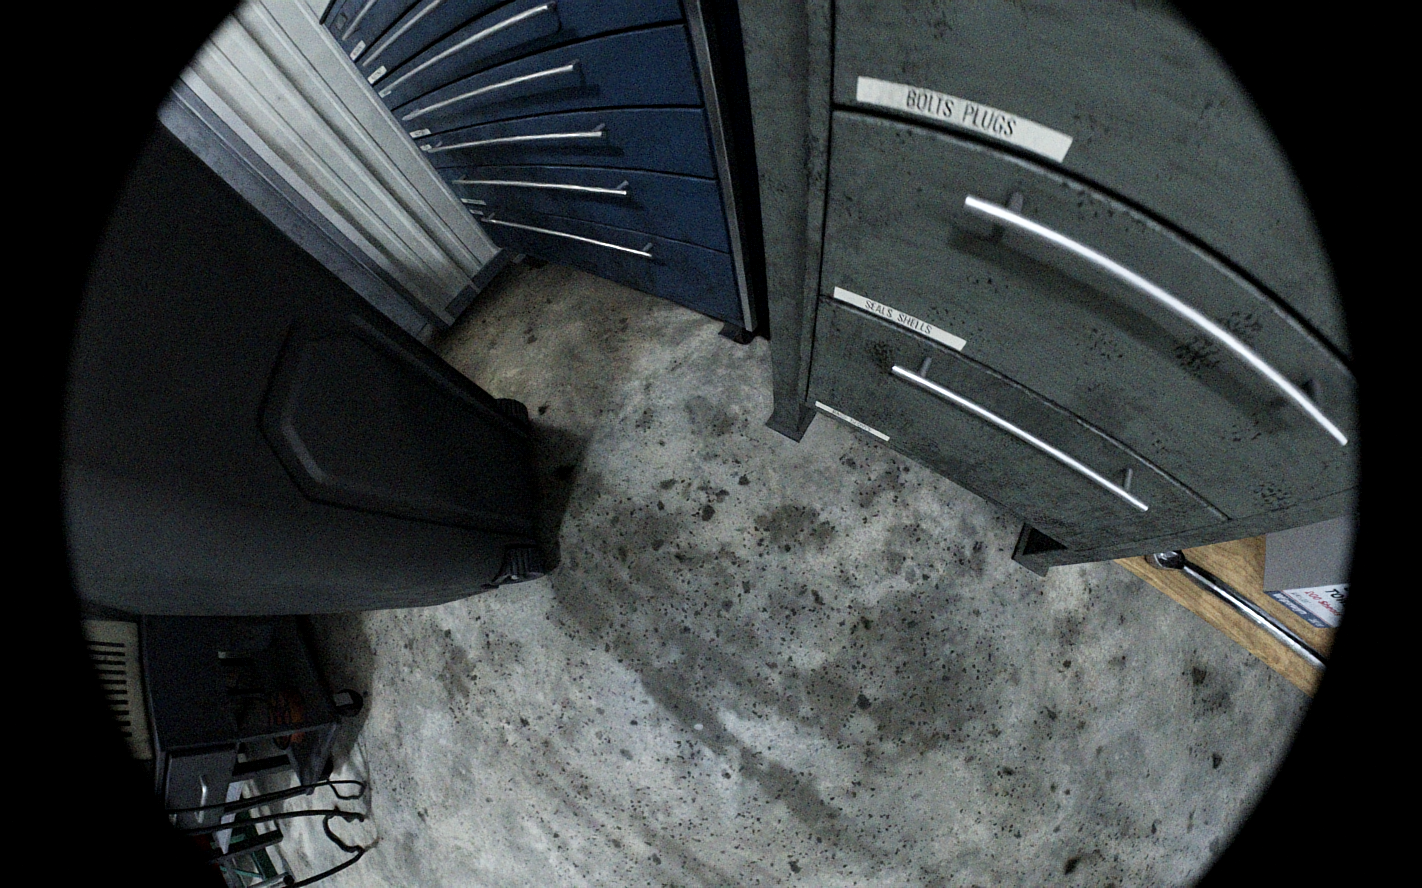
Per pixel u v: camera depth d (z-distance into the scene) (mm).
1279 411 110
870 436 574
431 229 999
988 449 400
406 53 392
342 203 718
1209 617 337
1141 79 71
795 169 267
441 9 292
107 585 128
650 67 315
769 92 213
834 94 177
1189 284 122
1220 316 116
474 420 710
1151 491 255
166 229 159
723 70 304
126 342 132
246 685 852
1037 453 344
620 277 845
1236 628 307
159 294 163
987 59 112
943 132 165
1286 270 69
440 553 519
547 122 466
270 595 327
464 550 571
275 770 587
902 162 195
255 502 256
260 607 369
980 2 89
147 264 145
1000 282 224
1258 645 277
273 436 299
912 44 126
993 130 142
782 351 550
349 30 320
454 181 733
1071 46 81
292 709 629
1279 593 271
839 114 189
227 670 698
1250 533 192
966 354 306
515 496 772
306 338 365
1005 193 169
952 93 138
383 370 495
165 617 410
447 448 606
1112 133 100
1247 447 145
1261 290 89
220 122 333
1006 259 206
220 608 313
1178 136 77
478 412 745
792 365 569
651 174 485
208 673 431
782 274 400
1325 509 107
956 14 101
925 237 235
